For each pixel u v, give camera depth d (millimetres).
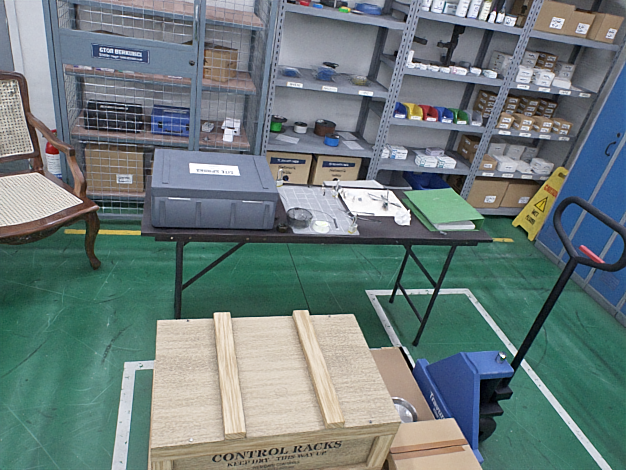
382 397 1600
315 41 3459
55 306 2412
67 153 2448
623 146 3171
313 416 1486
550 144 4366
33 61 3103
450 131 4153
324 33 3444
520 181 4249
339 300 2864
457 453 1737
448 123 3611
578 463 2150
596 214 1624
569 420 2362
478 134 4240
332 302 2835
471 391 1886
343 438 1504
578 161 3521
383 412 1547
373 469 1656
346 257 3290
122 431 1894
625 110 3163
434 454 1716
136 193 3299
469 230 2277
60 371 2085
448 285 3213
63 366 2110
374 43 3570
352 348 1776
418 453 1708
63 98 2626
